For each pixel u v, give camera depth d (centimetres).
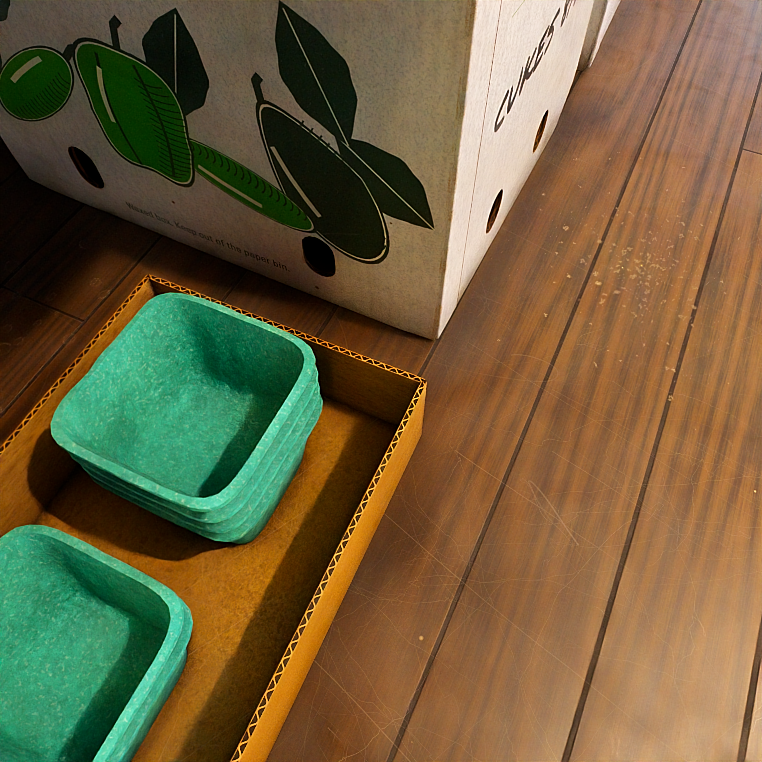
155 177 47.2
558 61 48.6
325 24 30.7
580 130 60.6
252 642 36.7
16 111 49.2
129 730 28.4
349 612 38.0
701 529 40.5
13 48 43.1
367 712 35.2
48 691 33.7
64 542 31.3
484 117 35.1
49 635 35.0
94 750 32.3
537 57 41.4
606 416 44.7
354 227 41.4
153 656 34.6
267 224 45.5
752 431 44.0
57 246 53.3
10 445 36.1
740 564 39.3
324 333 48.5
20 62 43.9
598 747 34.3
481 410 45.0
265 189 42.4
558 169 57.8
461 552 39.8
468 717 35.1
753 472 42.5
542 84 46.4
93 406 33.4
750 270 51.5
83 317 49.4
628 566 39.3
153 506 32.5
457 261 42.8
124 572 30.5
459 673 36.2
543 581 38.8
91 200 54.7
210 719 34.6
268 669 35.9
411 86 31.3
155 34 36.0
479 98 32.5
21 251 53.0
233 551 39.4
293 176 40.1
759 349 47.5
